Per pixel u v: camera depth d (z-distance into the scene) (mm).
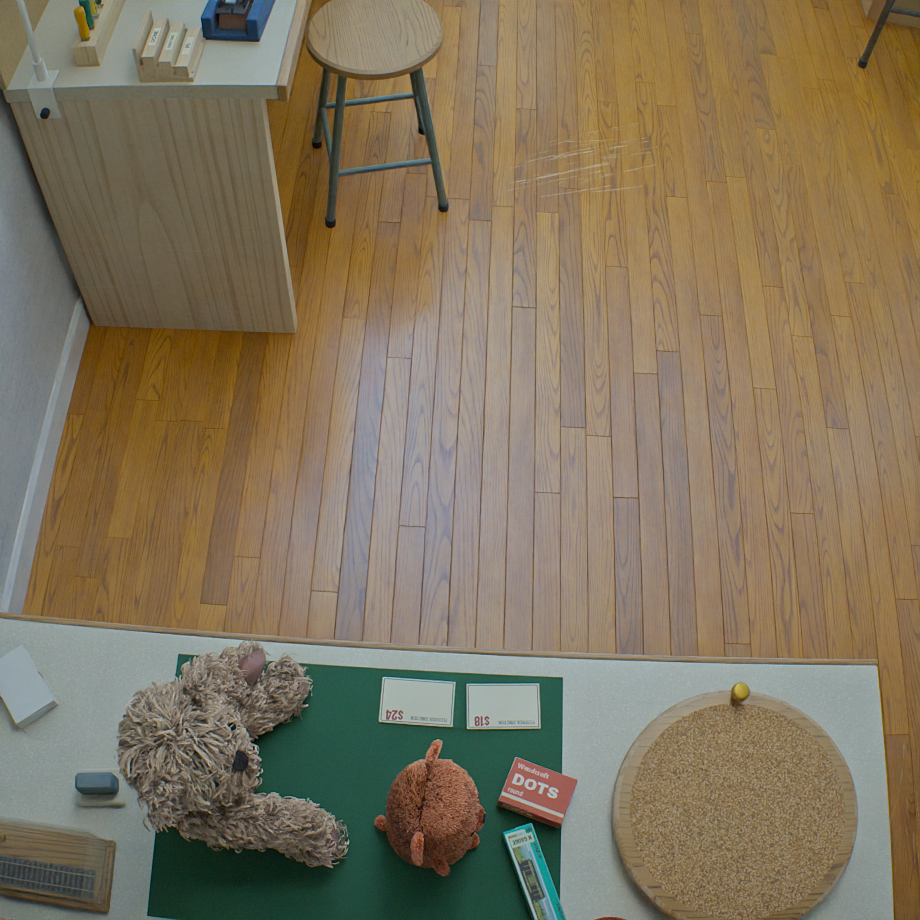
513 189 2788
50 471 2326
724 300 2639
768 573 2287
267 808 1054
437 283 2628
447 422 2439
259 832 1043
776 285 2671
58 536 2265
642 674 1280
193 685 997
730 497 2373
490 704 1251
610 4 3197
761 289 2662
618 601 2245
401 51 2319
